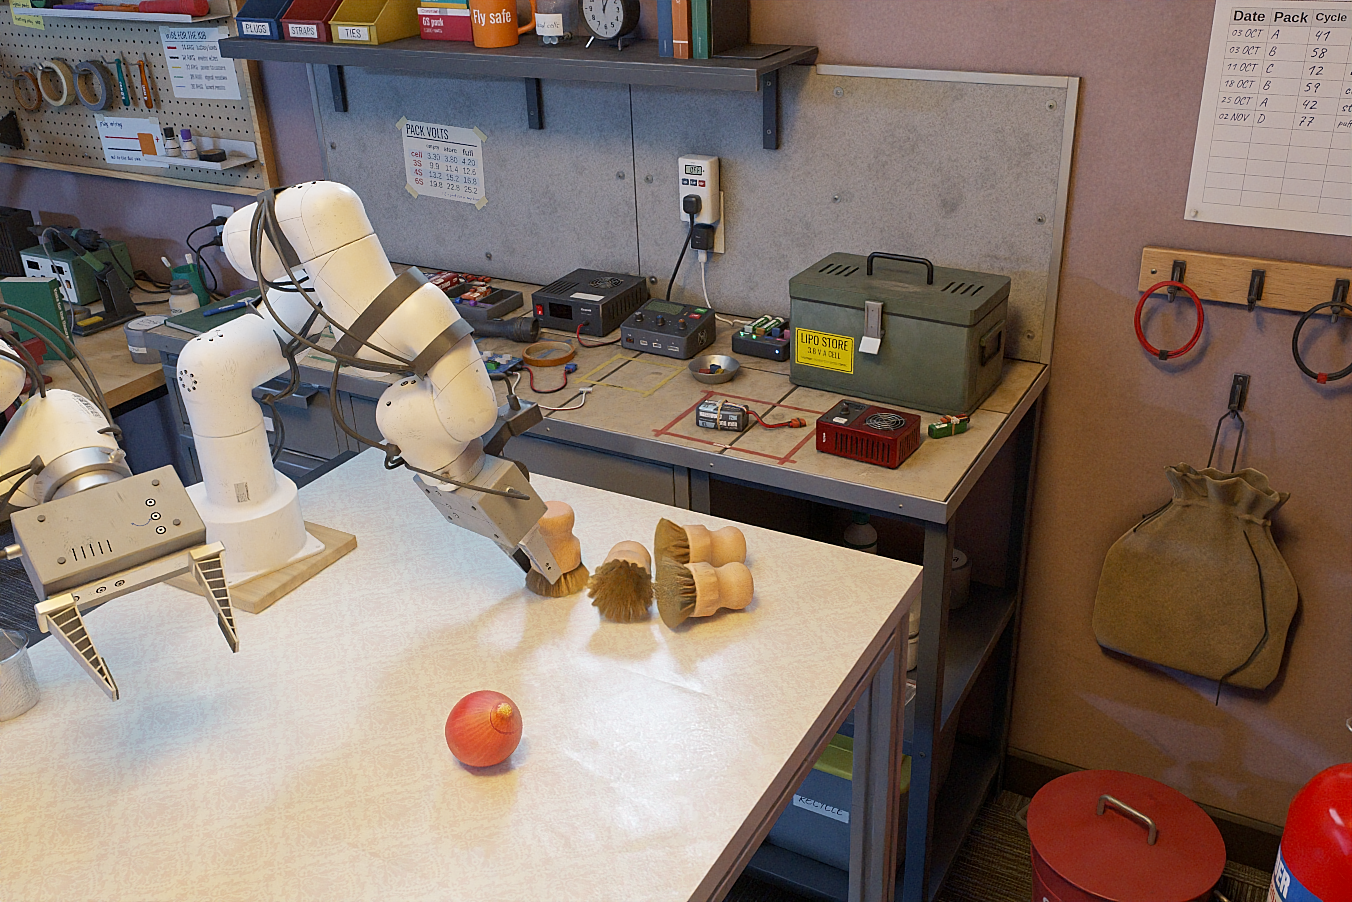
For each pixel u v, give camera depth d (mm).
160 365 2590
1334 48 1672
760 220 2197
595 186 2340
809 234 2161
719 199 2214
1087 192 1909
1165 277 1885
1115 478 2076
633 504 1634
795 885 2115
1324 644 2015
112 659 1360
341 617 1418
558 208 2403
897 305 1843
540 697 1272
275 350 1442
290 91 2634
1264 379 1893
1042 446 2117
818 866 2141
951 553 1718
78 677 1332
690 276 2317
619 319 2259
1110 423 2041
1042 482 2144
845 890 2091
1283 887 1193
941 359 1841
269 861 1078
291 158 2712
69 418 1073
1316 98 1705
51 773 1193
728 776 1155
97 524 1029
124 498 1051
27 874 1075
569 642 1358
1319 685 2047
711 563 1439
